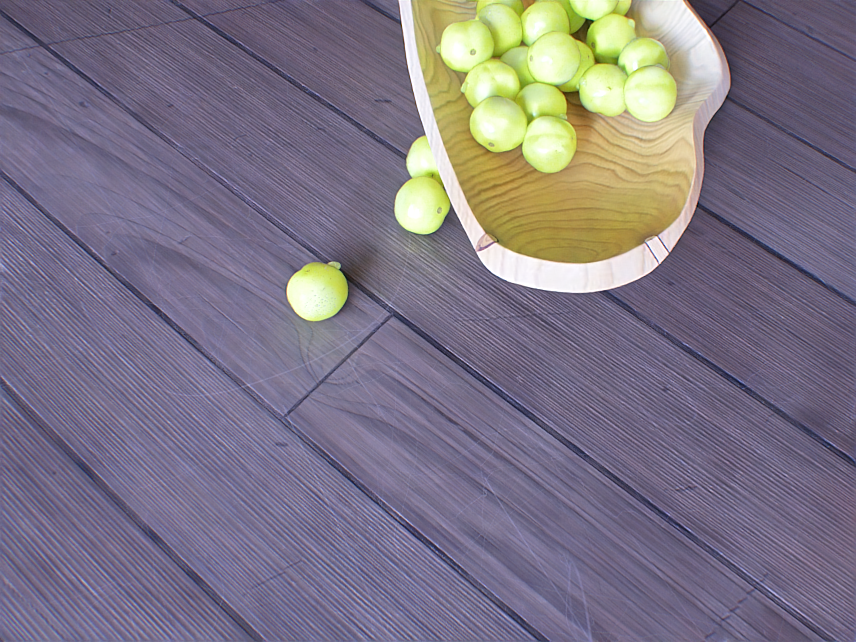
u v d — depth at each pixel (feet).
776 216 1.911
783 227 1.897
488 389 1.718
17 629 1.498
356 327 1.786
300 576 1.544
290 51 2.162
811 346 1.757
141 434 1.676
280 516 1.597
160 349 1.765
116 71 2.137
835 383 1.717
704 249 1.871
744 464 1.638
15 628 1.499
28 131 2.047
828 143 2.010
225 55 2.158
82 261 1.869
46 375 1.738
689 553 1.558
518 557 1.558
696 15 1.995
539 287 1.611
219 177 1.975
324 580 1.541
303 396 1.713
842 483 1.617
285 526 1.588
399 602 1.522
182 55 2.160
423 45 1.943
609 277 1.608
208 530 1.585
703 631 1.492
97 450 1.660
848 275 1.837
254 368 1.743
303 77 2.119
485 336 1.774
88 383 1.729
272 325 1.790
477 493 1.616
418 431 1.676
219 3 2.249
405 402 1.706
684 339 1.767
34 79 2.129
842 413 1.686
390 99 2.082
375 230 1.901
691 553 1.558
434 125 1.783
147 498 1.614
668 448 1.655
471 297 1.818
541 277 1.608
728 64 2.131
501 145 1.825
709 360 1.744
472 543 1.571
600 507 1.601
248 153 2.007
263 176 1.975
